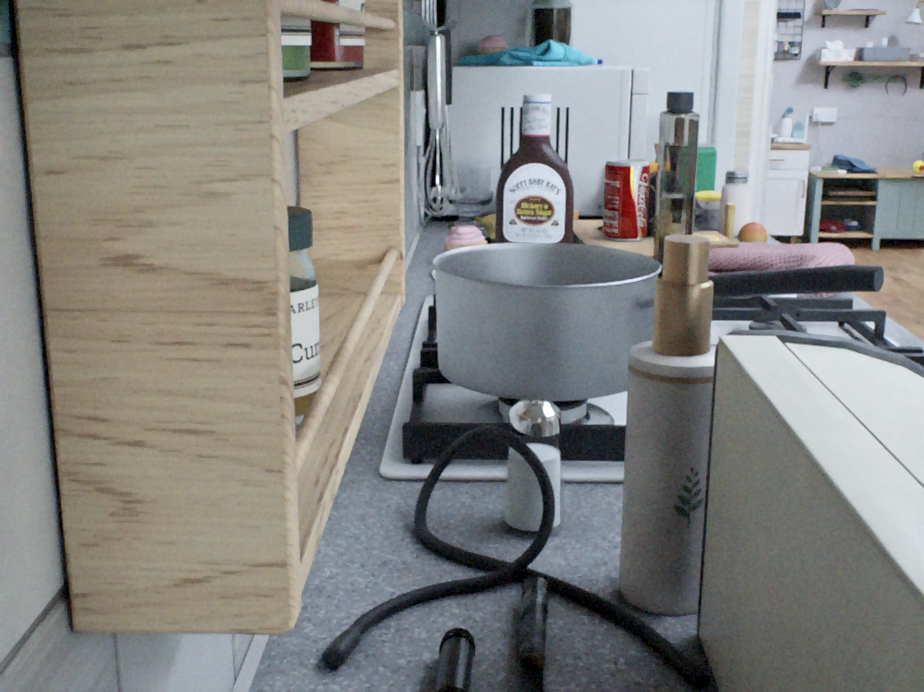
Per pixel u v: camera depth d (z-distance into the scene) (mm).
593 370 830
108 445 308
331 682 553
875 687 323
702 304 587
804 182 6740
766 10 4388
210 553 316
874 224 6844
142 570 318
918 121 7083
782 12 6908
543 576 648
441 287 866
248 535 314
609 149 1942
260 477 310
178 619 322
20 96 289
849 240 7233
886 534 325
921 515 338
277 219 292
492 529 728
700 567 588
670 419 590
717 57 2387
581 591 630
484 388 844
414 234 1805
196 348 301
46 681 310
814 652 383
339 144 690
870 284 731
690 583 614
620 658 576
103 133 286
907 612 299
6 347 282
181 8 278
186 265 295
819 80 7032
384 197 698
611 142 1939
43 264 296
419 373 913
